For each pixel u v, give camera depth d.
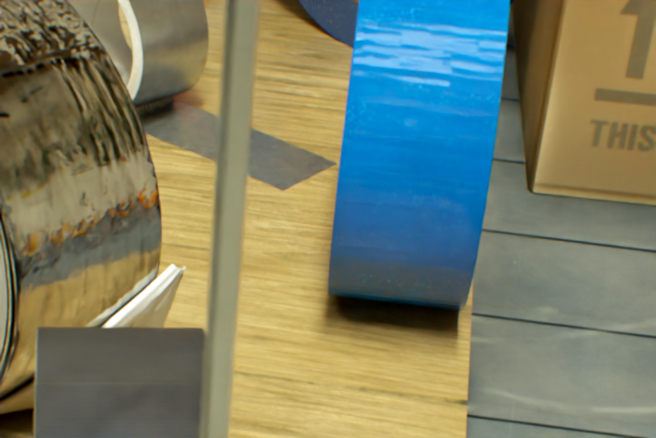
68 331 0.399
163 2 0.689
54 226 0.465
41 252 0.463
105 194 0.477
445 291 0.561
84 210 0.472
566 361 0.589
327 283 0.616
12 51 0.470
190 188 0.671
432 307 0.607
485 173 0.525
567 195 0.699
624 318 0.618
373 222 0.537
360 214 0.536
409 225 0.536
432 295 0.566
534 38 0.740
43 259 0.464
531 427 0.553
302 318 0.594
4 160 0.454
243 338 0.580
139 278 0.501
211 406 0.257
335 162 0.700
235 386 0.554
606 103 0.672
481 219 0.532
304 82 0.768
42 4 0.488
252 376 0.560
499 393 0.569
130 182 0.483
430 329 0.594
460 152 0.524
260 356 0.571
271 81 0.766
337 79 0.774
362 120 0.523
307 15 0.838
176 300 0.597
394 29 0.525
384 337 0.587
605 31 0.656
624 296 0.631
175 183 0.674
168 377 0.381
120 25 0.749
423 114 0.522
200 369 0.384
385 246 0.544
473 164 0.524
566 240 0.664
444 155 0.524
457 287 0.557
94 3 0.736
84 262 0.477
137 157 0.485
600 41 0.658
